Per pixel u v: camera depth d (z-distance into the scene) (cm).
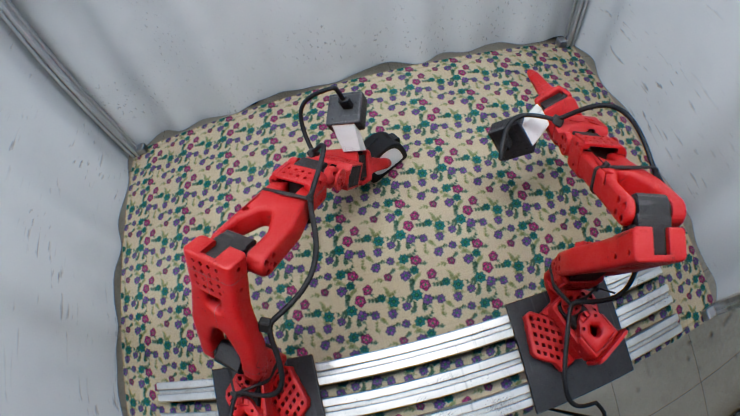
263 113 66.2
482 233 51.1
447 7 58.1
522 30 64.3
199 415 40.7
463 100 62.1
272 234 29.6
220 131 65.8
